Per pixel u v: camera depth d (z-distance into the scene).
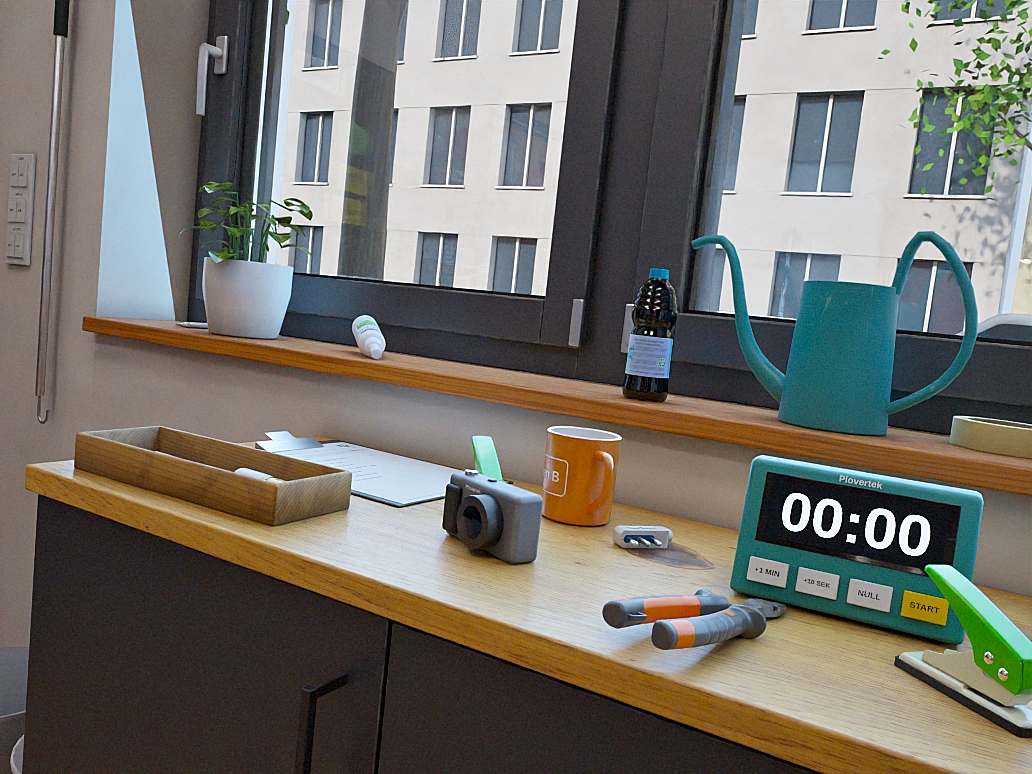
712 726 0.525
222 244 1.671
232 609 0.763
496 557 0.758
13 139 1.722
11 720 1.334
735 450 0.970
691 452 0.998
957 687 0.551
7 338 1.750
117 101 1.568
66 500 0.875
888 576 0.671
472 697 0.630
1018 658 0.513
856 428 0.914
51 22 1.644
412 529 0.821
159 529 0.798
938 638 0.649
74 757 0.895
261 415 1.369
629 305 1.212
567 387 1.134
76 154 1.612
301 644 0.720
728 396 1.175
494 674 0.619
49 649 0.915
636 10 1.232
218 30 1.659
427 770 0.653
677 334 1.188
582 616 0.631
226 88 1.651
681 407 1.023
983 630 0.537
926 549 0.662
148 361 1.514
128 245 1.627
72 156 1.619
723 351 1.155
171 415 1.485
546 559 0.768
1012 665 0.516
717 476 0.982
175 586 0.804
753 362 1.012
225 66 1.642
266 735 0.744
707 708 0.526
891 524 0.676
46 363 1.679
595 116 1.246
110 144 1.568
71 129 1.618
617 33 1.232
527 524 0.739
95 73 1.575
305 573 0.702
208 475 0.816
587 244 1.257
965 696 0.543
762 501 0.721
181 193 1.712
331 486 0.841
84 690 0.883
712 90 1.187
